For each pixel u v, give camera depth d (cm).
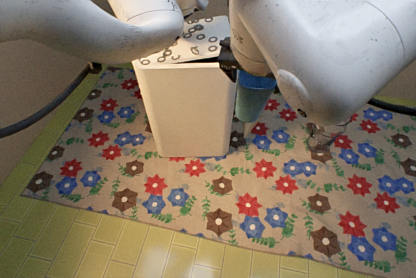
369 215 70.2
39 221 69.9
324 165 79.4
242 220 69.7
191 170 79.1
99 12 22.8
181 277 61.6
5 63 71.7
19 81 77.0
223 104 62.2
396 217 69.8
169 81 56.0
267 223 69.2
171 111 63.9
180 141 74.4
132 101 96.9
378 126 89.0
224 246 65.8
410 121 90.2
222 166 79.9
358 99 16.3
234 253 64.8
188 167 79.8
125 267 63.0
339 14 15.8
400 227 68.2
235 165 80.1
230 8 22.0
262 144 84.8
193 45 55.2
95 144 85.2
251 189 75.2
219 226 68.8
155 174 78.3
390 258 63.7
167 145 75.9
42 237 67.3
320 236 66.7
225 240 66.6
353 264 62.9
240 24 21.8
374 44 15.2
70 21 22.1
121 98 97.9
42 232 68.1
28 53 78.5
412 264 62.9
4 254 64.9
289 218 69.5
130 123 90.5
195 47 54.2
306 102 17.3
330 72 15.5
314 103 17.0
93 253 64.9
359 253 64.4
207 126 69.0
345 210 71.1
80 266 63.1
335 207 71.7
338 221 69.3
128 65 109.9
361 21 15.3
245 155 82.2
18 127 21.0
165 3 29.7
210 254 64.7
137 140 86.0
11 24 19.7
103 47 25.1
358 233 67.4
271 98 97.4
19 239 67.1
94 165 80.3
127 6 29.2
